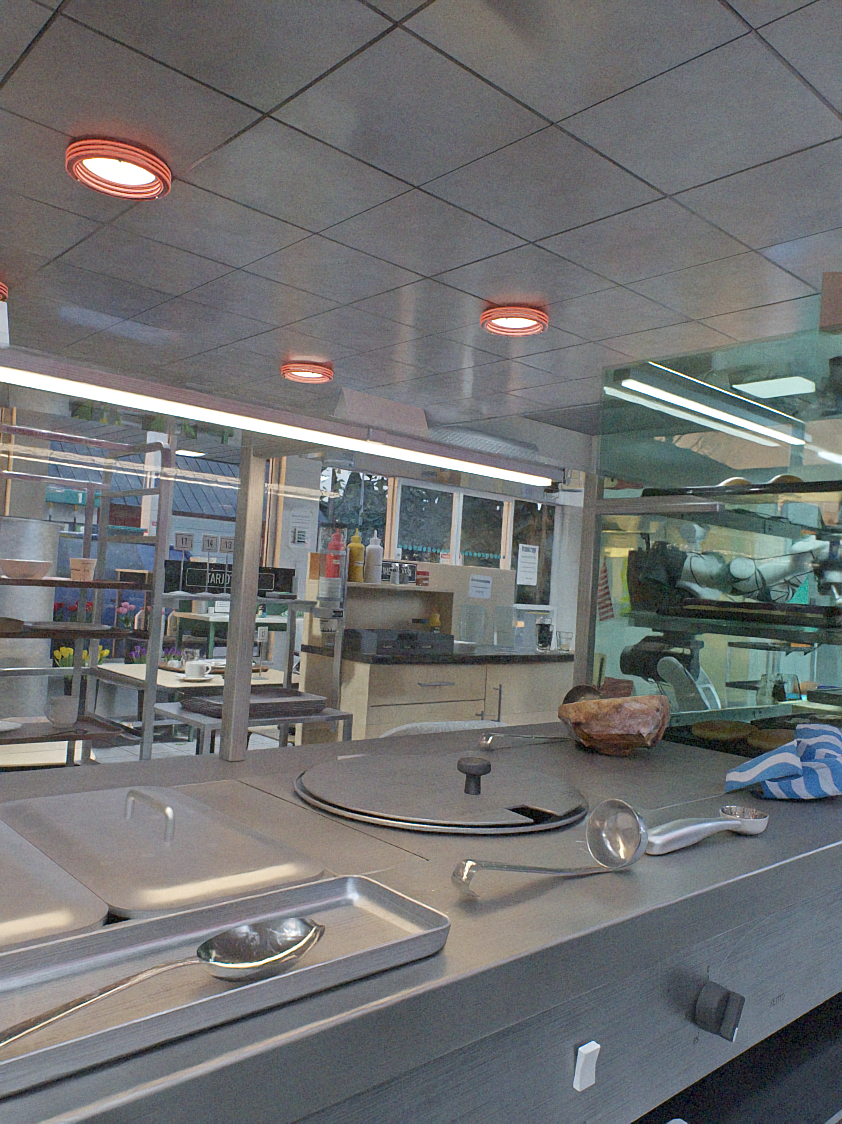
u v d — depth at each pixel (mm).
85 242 3666
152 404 756
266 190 3056
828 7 1971
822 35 2065
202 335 4972
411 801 888
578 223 3160
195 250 3669
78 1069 399
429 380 5695
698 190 2857
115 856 670
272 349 5175
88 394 723
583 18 2051
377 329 4628
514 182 2877
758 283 3640
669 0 1974
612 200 2963
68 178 3073
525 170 2792
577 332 4459
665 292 3808
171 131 2695
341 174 2899
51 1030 432
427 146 2680
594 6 2008
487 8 2036
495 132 2574
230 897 618
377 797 896
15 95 2556
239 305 4373
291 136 2674
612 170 2758
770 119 2424
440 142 2651
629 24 2062
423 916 581
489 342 4736
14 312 4772
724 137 2528
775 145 2556
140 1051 420
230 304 4367
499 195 2977
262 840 734
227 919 564
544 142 2613
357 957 502
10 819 766
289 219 3288
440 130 2582
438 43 2176
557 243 3350
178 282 4089
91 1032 432
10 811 789
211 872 647
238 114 2569
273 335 4874
